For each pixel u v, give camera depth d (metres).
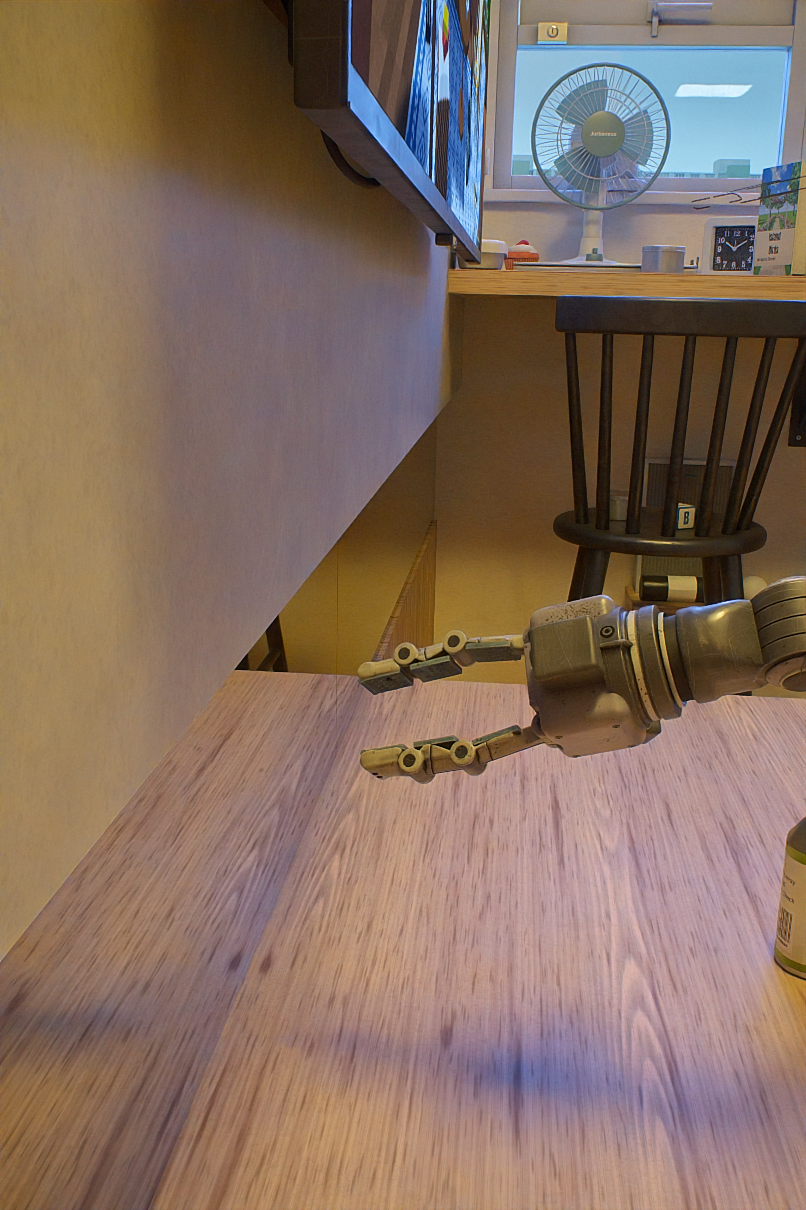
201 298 0.461
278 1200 0.642
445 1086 0.740
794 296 1.962
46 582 0.319
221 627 0.518
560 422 2.648
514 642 0.696
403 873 1.018
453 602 2.771
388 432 1.164
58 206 0.316
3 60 0.279
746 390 2.594
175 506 0.438
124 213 0.368
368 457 1.013
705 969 0.879
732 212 2.509
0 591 0.291
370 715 1.410
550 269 2.105
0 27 0.277
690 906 0.973
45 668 0.321
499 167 2.584
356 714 1.413
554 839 1.090
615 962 0.886
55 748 0.331
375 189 0.978
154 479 0.411
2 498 0.289
